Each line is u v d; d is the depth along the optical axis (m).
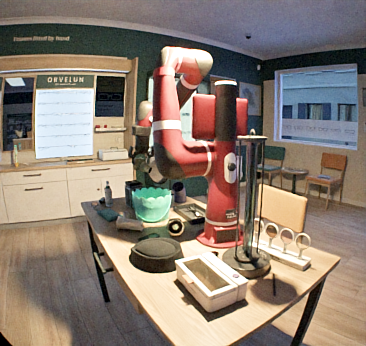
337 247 2.170
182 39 3.635
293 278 0.651
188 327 0.457
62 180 2.460
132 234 0.947
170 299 0.561
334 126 3.884
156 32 3.328
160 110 0.844
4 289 1.095
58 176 2.425
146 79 3.358
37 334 0.836
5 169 1.969
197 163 0.883
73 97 2.708
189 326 0.460
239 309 0.526
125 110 3.163
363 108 3.264
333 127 3.902
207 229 0.922
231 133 0.880
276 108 4.789
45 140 2.543
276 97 4.757
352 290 1.426
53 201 2.401
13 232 2.017
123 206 1.281
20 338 0.733
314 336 1.045
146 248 0.736
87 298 1.346
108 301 1.353
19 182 2.111
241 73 4.500
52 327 0.951
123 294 1.479
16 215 2.091
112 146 3.186
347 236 2.394
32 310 1.026
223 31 3.480
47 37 2.358
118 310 1.293
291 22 2.870
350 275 1.635
